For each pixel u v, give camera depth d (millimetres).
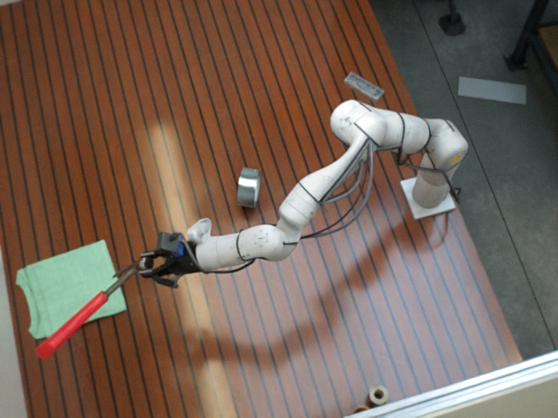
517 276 3074
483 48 3545
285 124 2406
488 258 3107
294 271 2202
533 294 3044
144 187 2314
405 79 3470
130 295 2171
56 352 2101
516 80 3471
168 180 2323
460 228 2258
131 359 2094
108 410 2035
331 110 2428
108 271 2191
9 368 1983
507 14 3630
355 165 1680
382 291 2176
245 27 2565
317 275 2196
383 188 2313
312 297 2169
